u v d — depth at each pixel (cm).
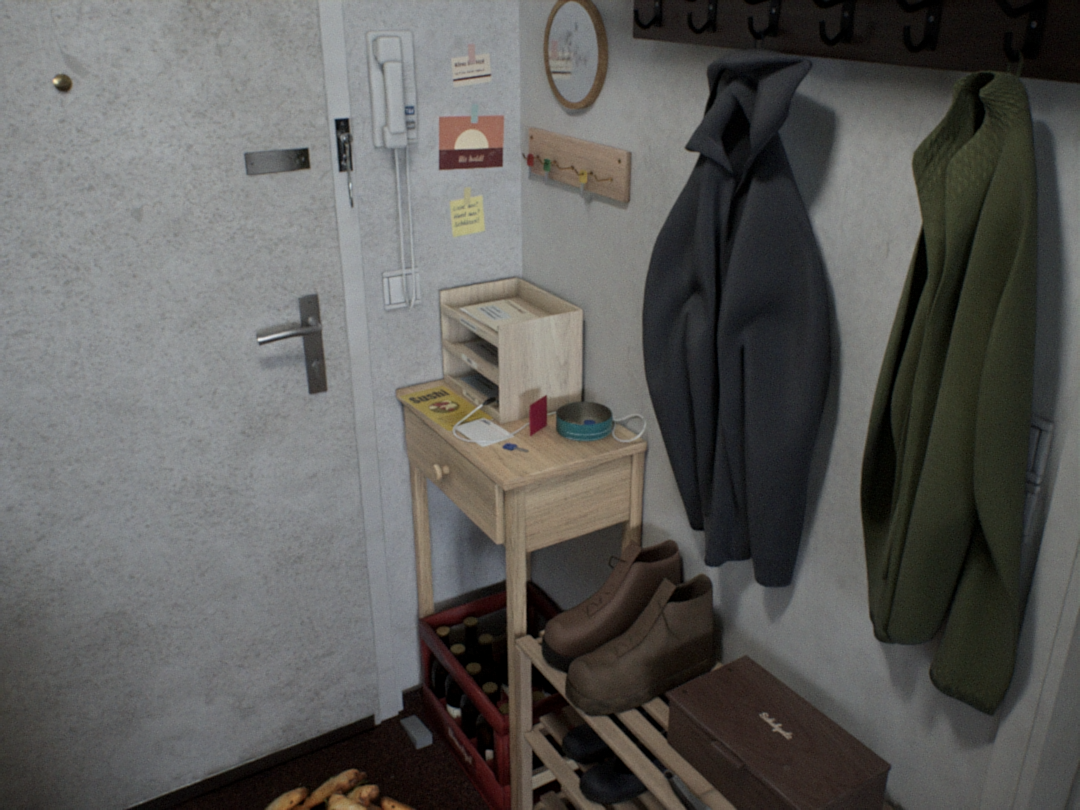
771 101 128.4
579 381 203.5
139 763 210.4
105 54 161.0
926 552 123.8
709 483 166.4
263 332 191.3
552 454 184.8
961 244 111.9
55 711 196.4
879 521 141.4
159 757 212.4
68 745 200.4
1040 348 116.0
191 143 172.6
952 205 110.7
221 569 204.4
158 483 191.0
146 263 175.7
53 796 202.6
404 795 221.6
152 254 175.7
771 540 156.3
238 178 178.8
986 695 129.4
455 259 210.5
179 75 167.8
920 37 117.4
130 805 212.6
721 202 146.5
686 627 172.7
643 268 180.5
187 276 180.1
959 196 110.5
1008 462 114.0
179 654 206.2
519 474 177.6
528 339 193.2
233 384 191.8
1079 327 111.4
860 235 135.5
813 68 136.4
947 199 110.8
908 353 120.2
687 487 171.0
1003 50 104.2
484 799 220.0
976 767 137.9
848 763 145.3
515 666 191.3
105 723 203.0
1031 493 120.2
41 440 176.9
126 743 207.1
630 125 174.8
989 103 105.8
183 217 176.2
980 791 138.2
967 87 107.9
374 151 193.0
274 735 226.1
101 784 207.4
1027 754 128.5
